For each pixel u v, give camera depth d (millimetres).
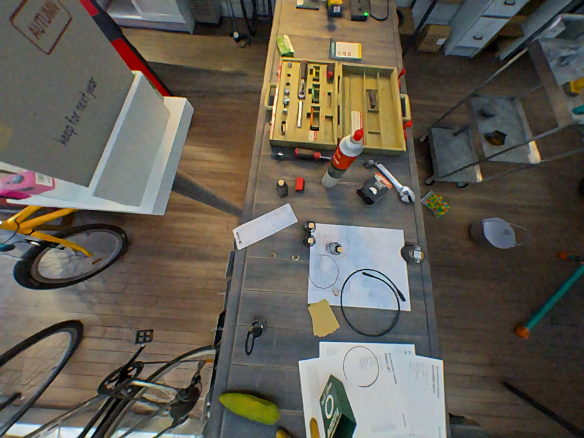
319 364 387
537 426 1062
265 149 531
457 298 1244
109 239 1283
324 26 687
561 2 1481
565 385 1122
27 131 129
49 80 137
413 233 474
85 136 170
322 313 408
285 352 392
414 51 1910
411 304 426
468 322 1205
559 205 1463
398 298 428
